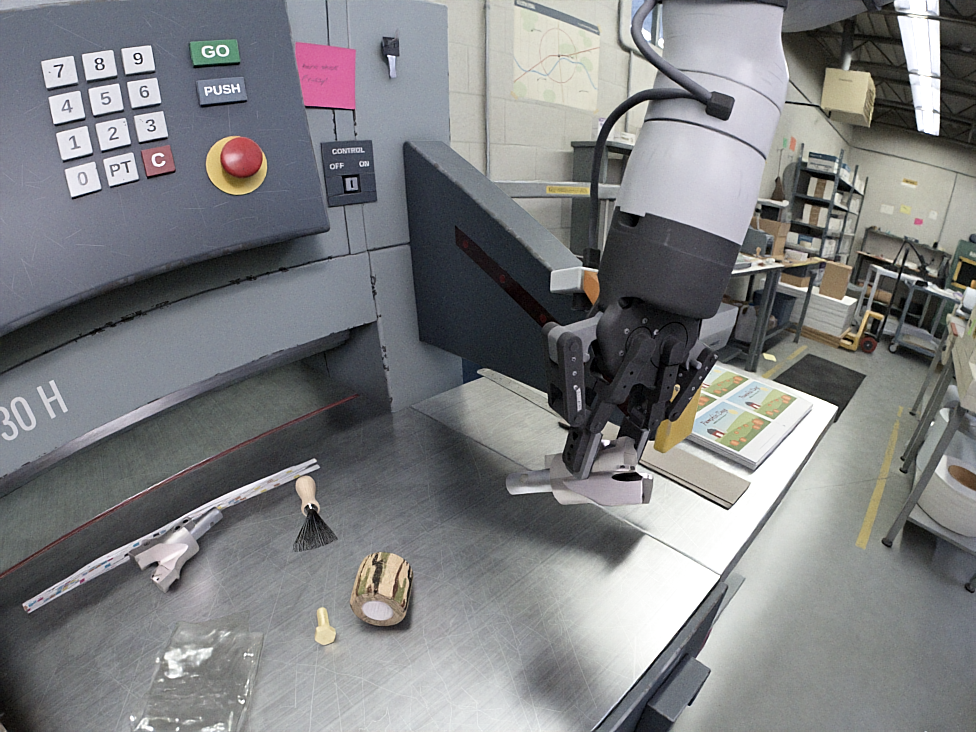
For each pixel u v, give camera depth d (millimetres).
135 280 290
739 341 3341
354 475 562
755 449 613
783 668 1362
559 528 493
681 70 157
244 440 635
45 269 228
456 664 362
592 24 1531
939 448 1478
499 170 1702
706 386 775
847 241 5560
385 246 544
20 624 342
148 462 592
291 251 456
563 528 493
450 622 395
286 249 451
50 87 167
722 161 174
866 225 5850
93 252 253
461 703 336
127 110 222
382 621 380
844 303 3931
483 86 1414
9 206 187
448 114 494
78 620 359
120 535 463
